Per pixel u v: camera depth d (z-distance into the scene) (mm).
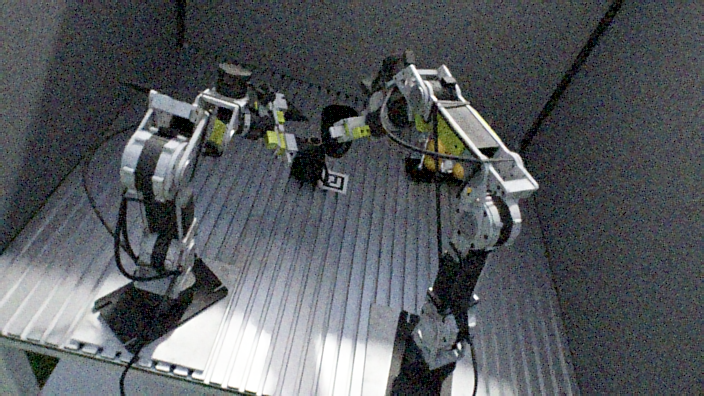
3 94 802
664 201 962
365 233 1203
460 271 798
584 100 1371
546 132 1546
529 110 1586
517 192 693
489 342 1071
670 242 918
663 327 879
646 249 974
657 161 1013
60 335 841
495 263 1251
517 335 1106
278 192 1223
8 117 831
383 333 1006
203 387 898
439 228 805
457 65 1511
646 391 876
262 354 914
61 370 1297
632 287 983
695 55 991
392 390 912
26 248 951
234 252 1065
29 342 838
